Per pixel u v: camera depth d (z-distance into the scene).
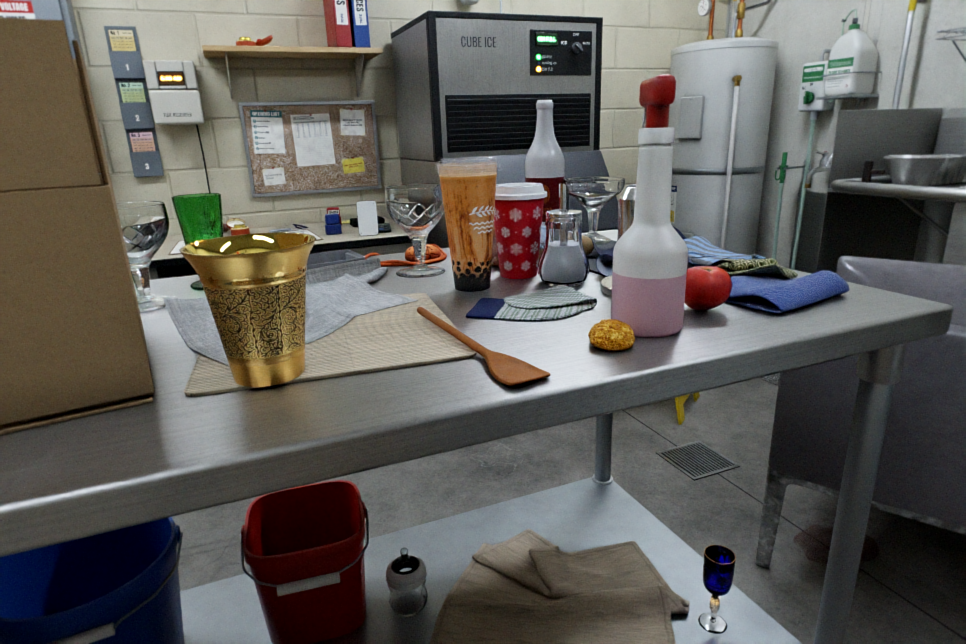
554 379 0.587
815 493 1.912
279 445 0.480
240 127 2.604
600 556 1.285
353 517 1.225
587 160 2.582
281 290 0.557
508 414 0.550
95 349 0.532
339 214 2.682
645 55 3.259
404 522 1.842
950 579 1.539
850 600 0.928
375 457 0.510
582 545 1.327
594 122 2.606
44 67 0.466
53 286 0.504
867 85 2.670
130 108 2.416
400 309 0.826
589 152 2.599
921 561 1.605
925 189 1.945
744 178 3.055
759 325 0.721
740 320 0.741
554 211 0.912
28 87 0.464
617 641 1.072
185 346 0.719
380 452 0.510
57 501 0.423
